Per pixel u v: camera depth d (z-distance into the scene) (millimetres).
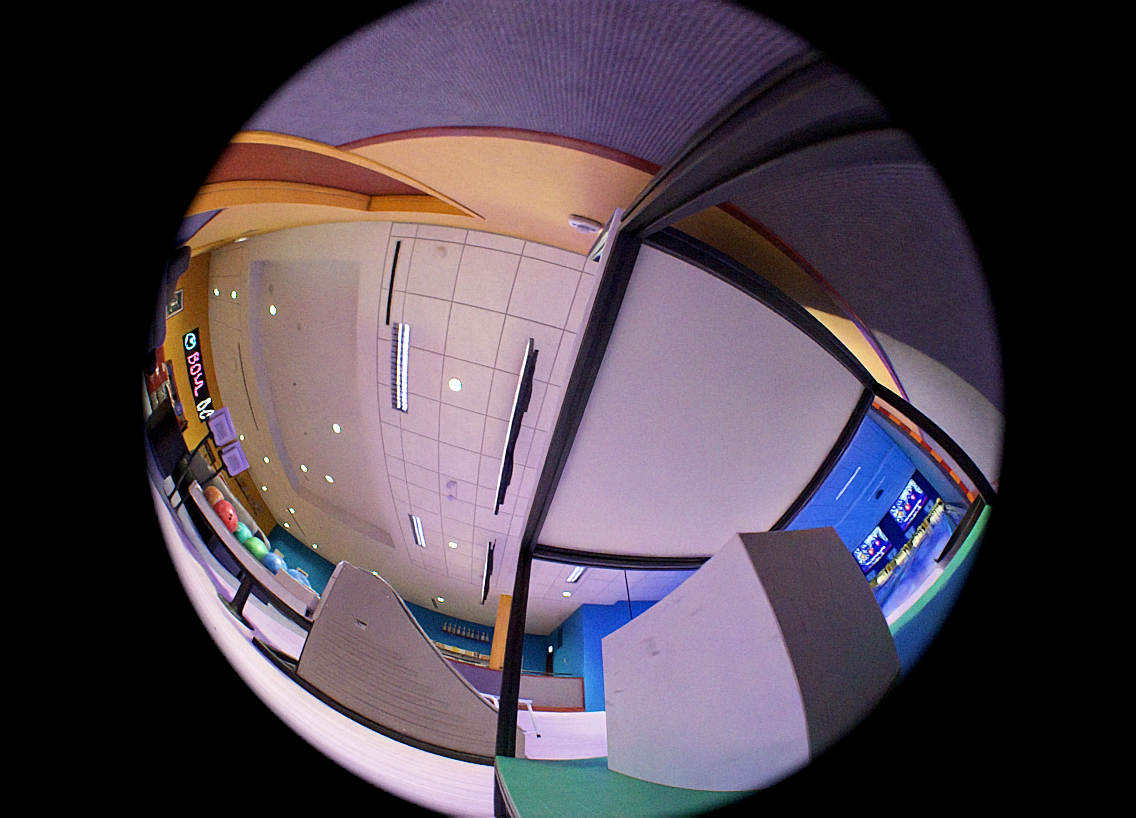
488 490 3592
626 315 430
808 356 453
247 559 362
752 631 136
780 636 107
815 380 480
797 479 635
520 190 694
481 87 160
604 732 938
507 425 3090
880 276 200
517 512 3804
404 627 688
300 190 536
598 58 100
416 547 4521
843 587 140
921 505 3959
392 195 1193
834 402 509
